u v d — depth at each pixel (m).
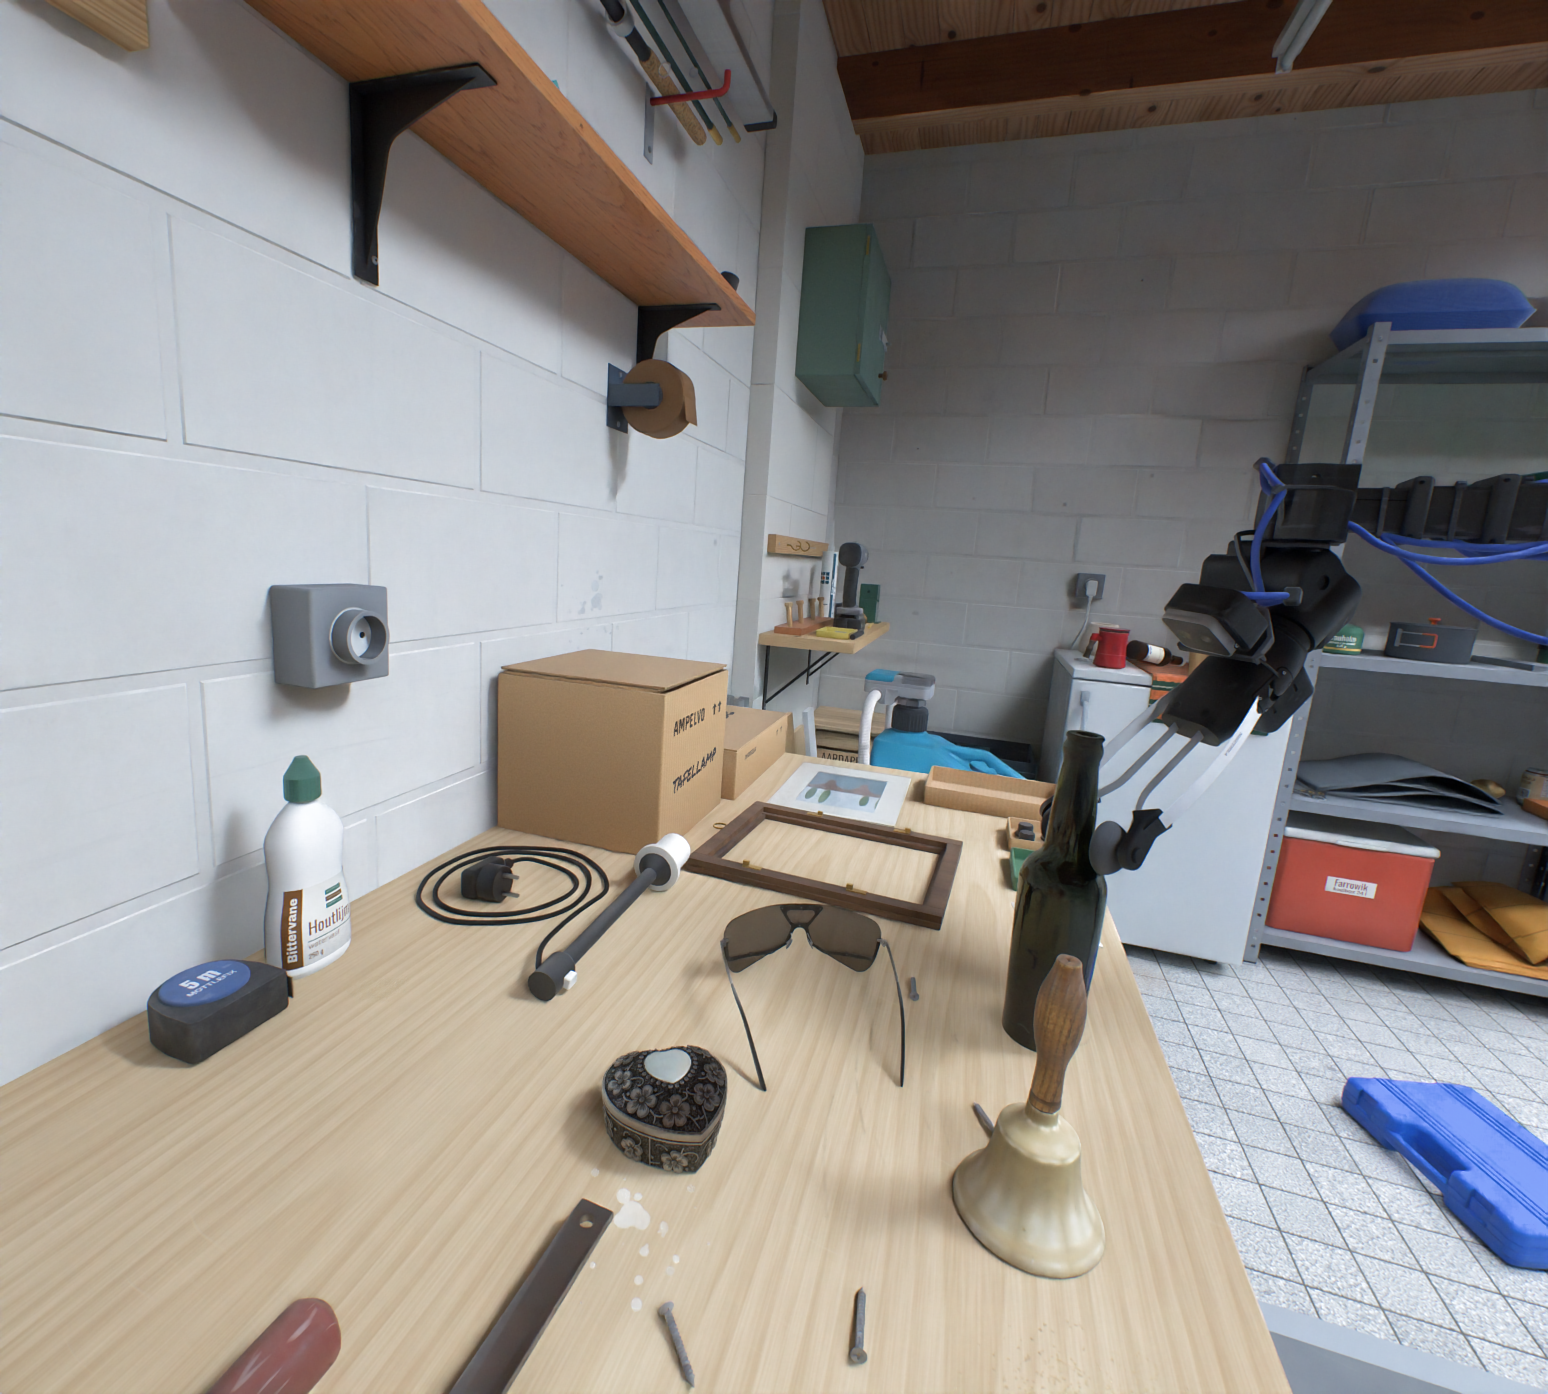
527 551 0.945
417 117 0.619
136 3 0.453
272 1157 0.423
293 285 0.595
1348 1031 1.878
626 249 0.931
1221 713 0.538
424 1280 0.359
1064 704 2.184
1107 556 2.540
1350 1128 1.537
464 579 0.835
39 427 0.450
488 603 0.881
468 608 0.848
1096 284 2.427
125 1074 0.479
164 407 0.515
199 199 0.520
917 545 2.731
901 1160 0.451
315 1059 0.503
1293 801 2.092
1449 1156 1.392
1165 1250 0.402
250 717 0.604
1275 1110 1.576
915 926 0.744
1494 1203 1.273
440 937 0.666
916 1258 0.388
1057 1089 0.398
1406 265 2.175
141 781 0.528
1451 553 2.245
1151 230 2.357
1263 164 2.243
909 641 2.796
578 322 0.995
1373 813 2.036
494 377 0.844
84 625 0.483
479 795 0.909
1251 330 2.316
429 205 0.721
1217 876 2.046
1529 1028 1.945
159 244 0.501
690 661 1.036
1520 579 2.204
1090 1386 0.332
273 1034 0.525
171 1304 0.341
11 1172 0.403
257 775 0.616
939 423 2.643
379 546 0.712
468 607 0.847
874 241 1.764
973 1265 0.386
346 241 0.637
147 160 0.486
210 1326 0.332
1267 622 0.538
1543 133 2.041
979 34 1.965
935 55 2.015
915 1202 0.422
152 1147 0.425
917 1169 0.445
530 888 0.771
